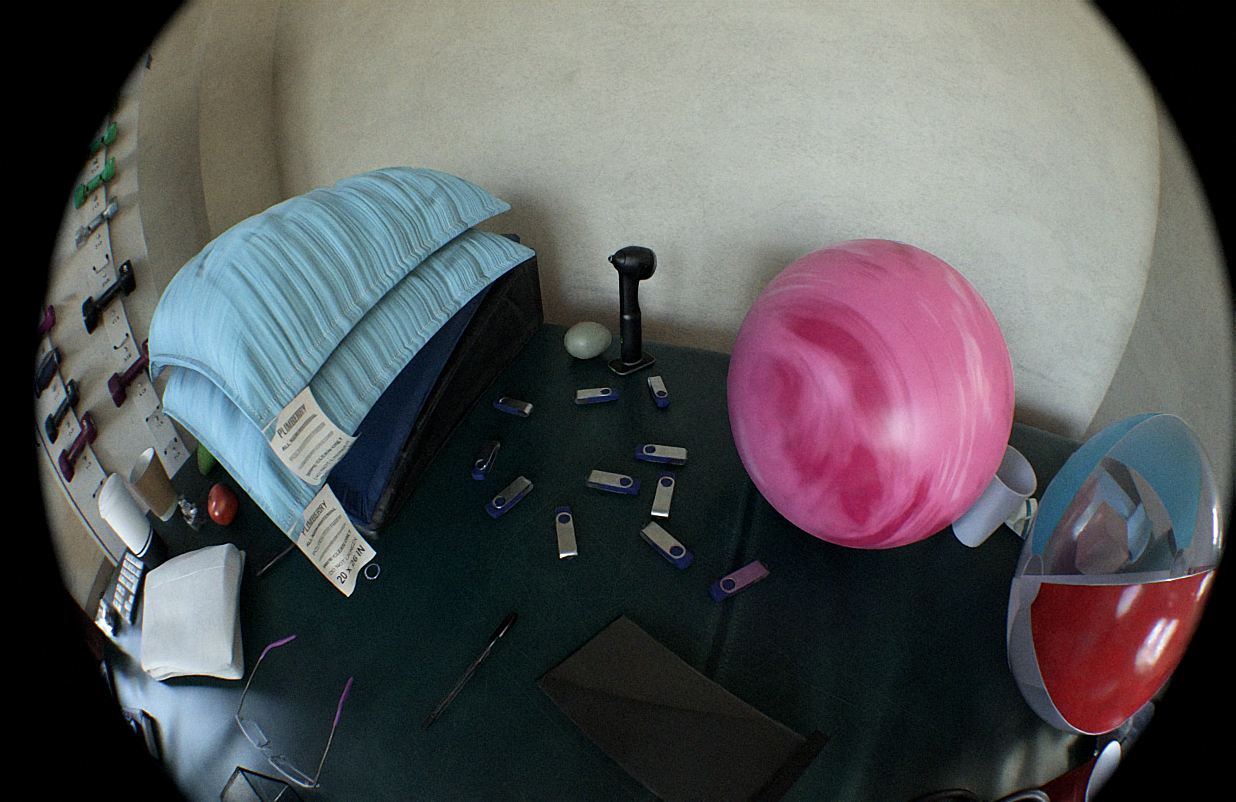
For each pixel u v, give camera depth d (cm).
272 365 21.1
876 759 19.8
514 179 85.8
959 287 23.2
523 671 29.1
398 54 67.4
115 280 22.6
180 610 18.5
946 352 21.4
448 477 46.8
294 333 23.2
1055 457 44.8
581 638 32.2
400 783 17.7
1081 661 9.4
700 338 96.8
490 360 60.0
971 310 22.2
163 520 30.0
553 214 88.9
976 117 42.9
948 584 32.6
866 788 17.7
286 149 95.6
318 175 100.0
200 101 42.1
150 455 30.0
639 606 34.9
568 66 65.2
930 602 31.5
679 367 65.4
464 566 37.4
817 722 24.2
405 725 22.7
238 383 18.7
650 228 84.3
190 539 30.3
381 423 39.1
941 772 15.8
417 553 37.9
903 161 56.6
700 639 32.0
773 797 15.1
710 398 59.1
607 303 99.3
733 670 29.4
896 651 28.2
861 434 24.0
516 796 19.3
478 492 45.2
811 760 16.8
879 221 66.1
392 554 37.4
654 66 61.5
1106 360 51.0
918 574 34.5
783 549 39.1
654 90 64.9
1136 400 39.6
